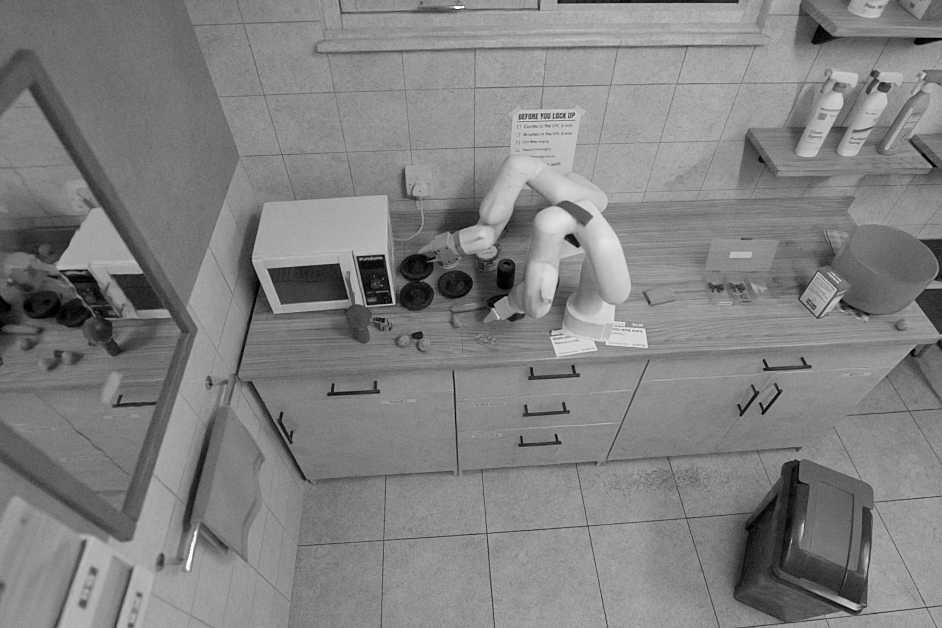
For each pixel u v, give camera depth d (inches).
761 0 58.70
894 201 80.62
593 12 58.58
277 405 68.48
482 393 69.85
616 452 86.27
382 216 63.33
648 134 68.98
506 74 61.62
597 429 79.79
